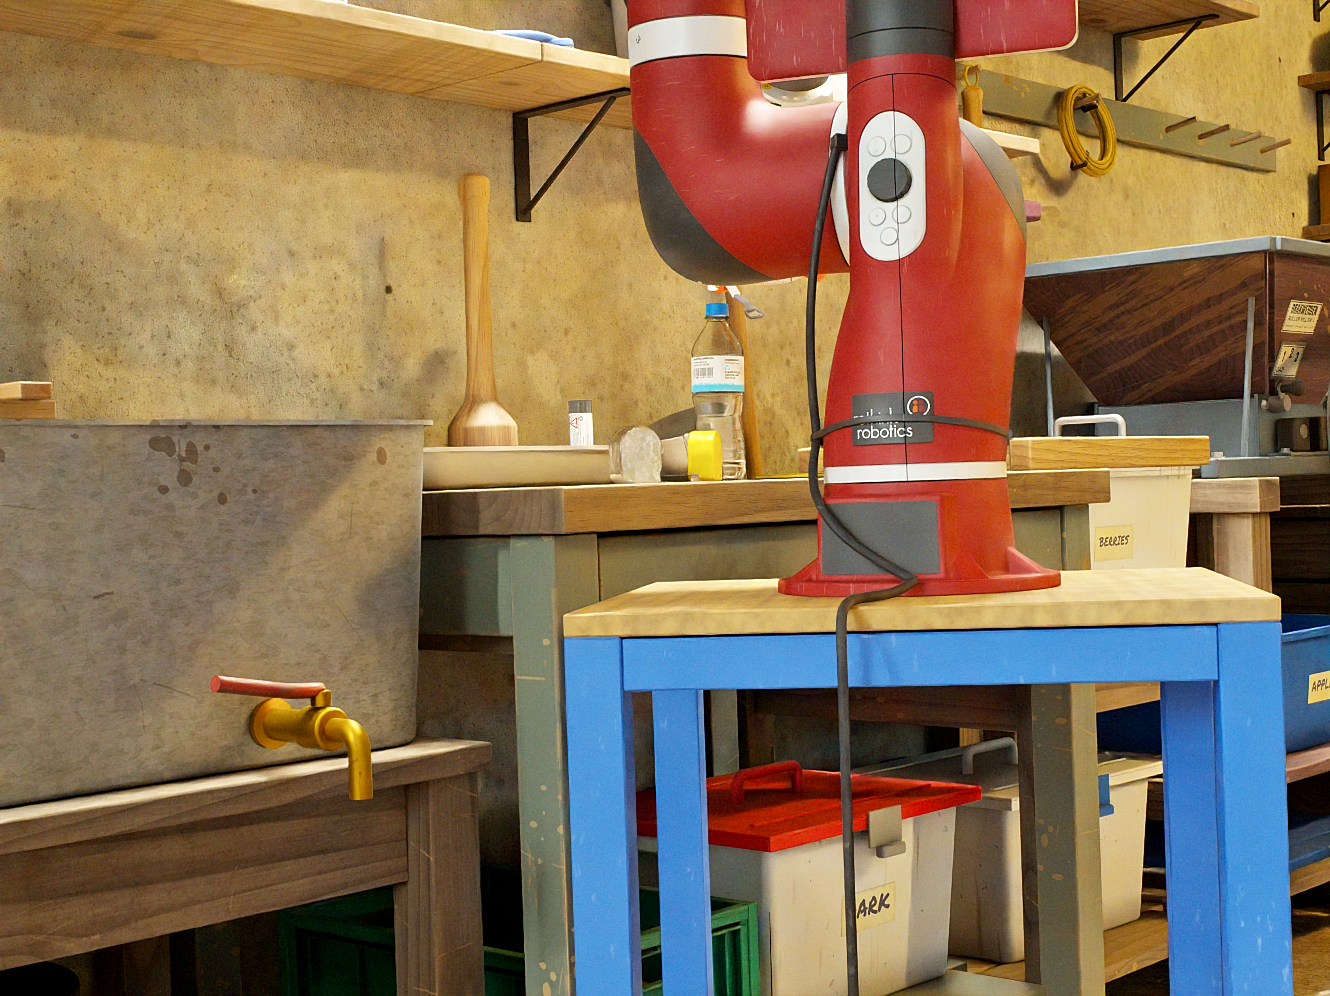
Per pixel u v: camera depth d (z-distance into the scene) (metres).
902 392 1.400
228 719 1.518
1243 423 2.921
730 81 1.558
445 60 2.168
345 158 2.285
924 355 1.403
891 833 2.199
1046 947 2.275
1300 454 3.030
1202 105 3.830
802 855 2.120
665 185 1.557
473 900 1.665
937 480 1.422
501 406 2.291
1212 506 2.832
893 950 2.251
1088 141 3.512
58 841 1.367
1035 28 1.441
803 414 2.899
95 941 1.436
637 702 2.626
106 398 2.048
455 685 2.391
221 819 1.517
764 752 2.701
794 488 1.845
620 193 2.622
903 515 1.390
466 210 2.285
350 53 2.117
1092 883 2.268
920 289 1.409
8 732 1.383
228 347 2.160
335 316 2.269
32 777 1.397
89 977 2.020
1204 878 1.592
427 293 2.372
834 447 1.436
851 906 1.239
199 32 1.999
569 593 1.659
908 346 1.405
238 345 2.170
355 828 1.612
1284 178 4.087
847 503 1.410
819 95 2.066
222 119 2.161
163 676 1.475
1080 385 3.474
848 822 1.238
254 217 2.189
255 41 2.047
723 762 2.638
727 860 2.118
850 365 1.429
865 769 2.773
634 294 2.638
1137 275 3.015
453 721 2.388
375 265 2.314
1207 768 1.591
